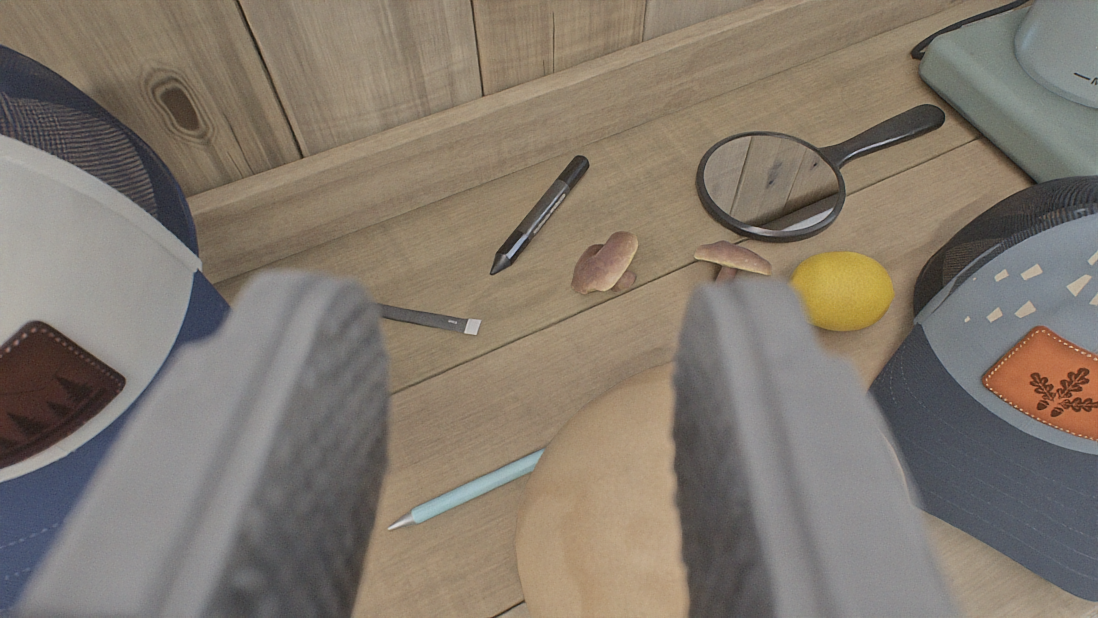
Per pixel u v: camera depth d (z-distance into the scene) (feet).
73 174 0.834
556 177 1.935
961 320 1.446
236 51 1.431
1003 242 1.388
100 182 0.867
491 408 1.555
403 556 1.383
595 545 0.897
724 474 0.223
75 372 0.839
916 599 0.172
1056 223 1.329
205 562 0.182
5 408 0.796
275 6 1.397
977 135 1.997
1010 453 1.351
